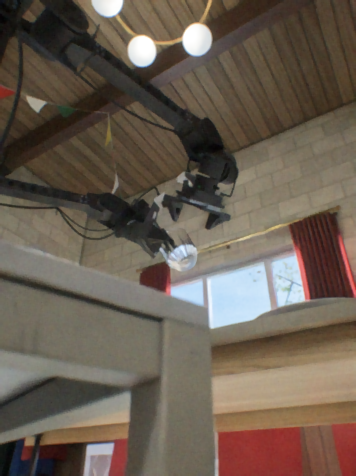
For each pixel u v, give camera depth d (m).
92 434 1.532
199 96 3.756
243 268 3.663
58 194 0.980
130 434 0.199
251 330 0.623
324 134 3.784
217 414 1.298
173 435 0.180
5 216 4.104
